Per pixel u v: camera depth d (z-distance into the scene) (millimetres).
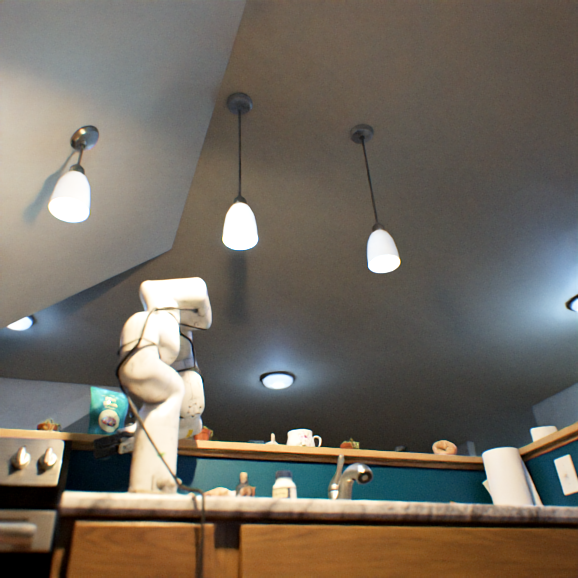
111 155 2393
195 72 2336
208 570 1037
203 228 3367
